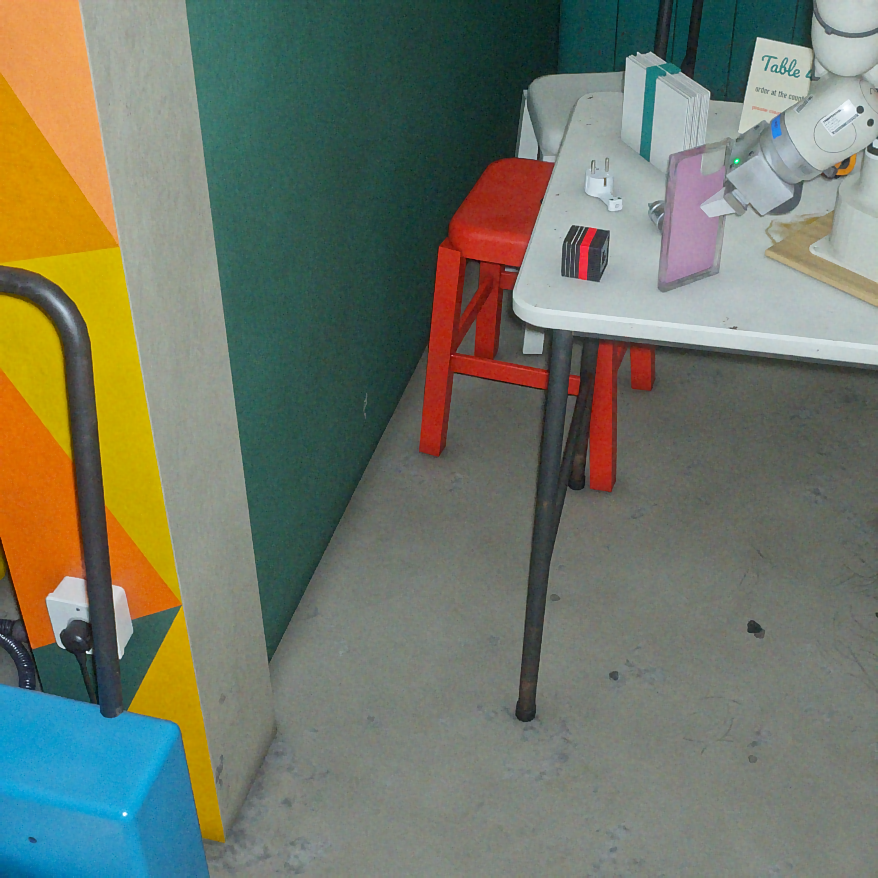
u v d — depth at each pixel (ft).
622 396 8.673
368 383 7.915
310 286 6.663
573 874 5.961
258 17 5.518
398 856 6.043
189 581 5.228
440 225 8.986
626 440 8.325
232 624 5.762
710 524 7.726
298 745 6.532
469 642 7.043
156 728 4.260
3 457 4.967
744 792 6.289
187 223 4.708
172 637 5.327
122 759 4.166
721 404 8.597
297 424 6.796
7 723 4.278
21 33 3.883
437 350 7.810
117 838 4.074
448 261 7.482
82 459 3.867
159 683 5.526
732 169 4.886
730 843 6.074
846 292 5.194
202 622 5.424
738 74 11.829
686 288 5.231
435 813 6.220
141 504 4.922
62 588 5.219
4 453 4.953
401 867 5.998
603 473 7.876
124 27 4.053
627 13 11.766
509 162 7.953
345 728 6.611
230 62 5.322
